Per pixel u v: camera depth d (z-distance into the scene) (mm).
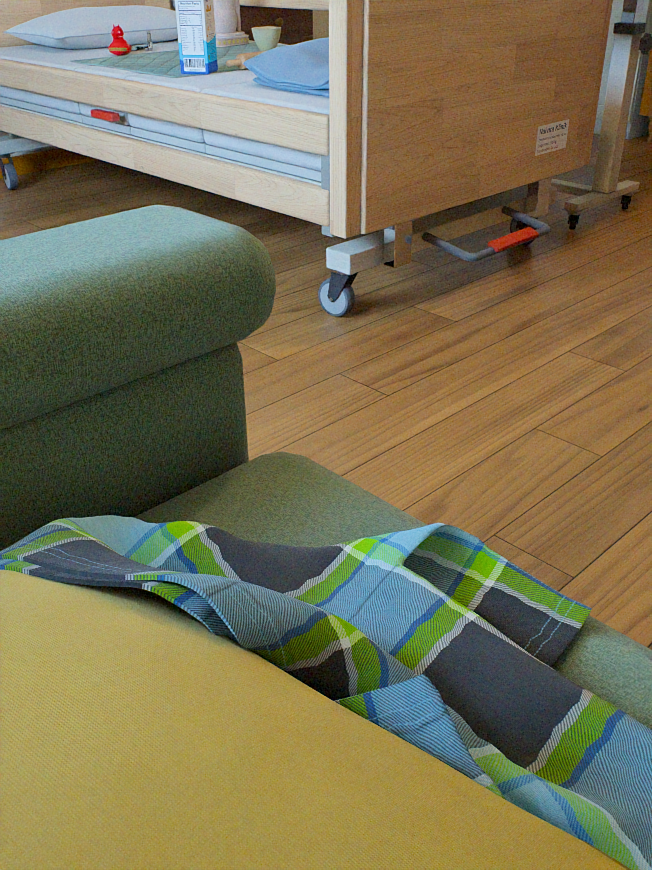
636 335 1974
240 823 266
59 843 249
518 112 2078
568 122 2251
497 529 1326
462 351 1904
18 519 545
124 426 578
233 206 2978
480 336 1976
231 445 659
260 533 556
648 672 447
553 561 1256
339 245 1993
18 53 2855
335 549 501
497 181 2122
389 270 2380
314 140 1790
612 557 1263
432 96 1836
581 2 2095
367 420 1632
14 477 531
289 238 2647
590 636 471
